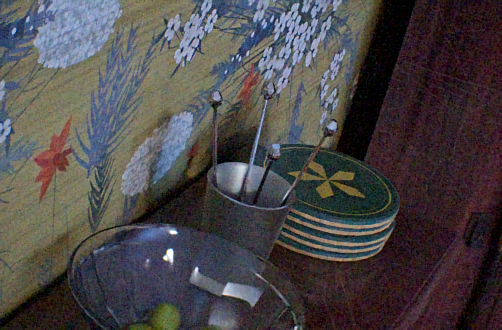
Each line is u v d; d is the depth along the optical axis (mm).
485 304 1159
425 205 1130
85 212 703
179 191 835
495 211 1129
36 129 606
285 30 906
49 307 668
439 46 1080
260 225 698
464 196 1113
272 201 733
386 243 829
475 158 1098
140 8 661
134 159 739
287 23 903
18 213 624
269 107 946
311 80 1022
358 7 1066
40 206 645
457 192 1114
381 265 801
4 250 626
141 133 733
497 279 1148
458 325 1185
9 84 563
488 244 1146
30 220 641
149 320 651
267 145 981
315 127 1094
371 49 1168
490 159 1097
